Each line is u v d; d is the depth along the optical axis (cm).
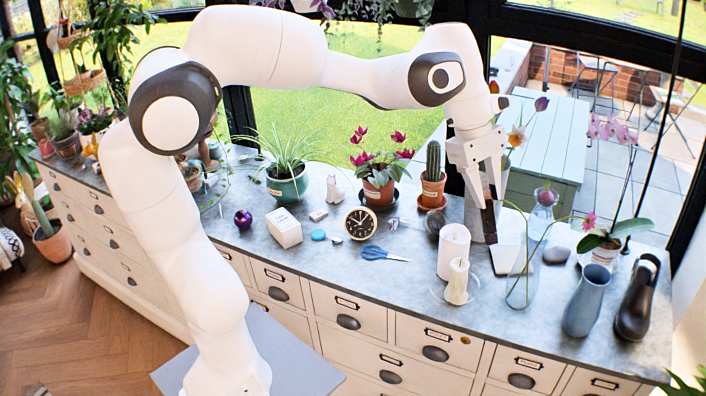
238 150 175.2
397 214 134.0
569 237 118.6
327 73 68.9
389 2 97.6
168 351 200.9
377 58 76.3
